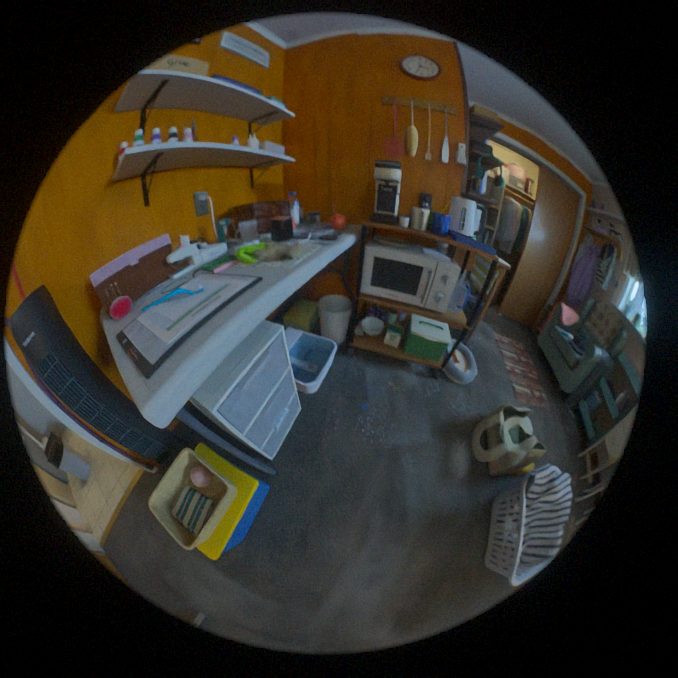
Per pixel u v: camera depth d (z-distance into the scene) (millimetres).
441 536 323
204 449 465
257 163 615
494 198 1255
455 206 561
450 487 498
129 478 370
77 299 182
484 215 526
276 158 582
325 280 1335
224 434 728
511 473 418
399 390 948
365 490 559
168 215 420
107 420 219
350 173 786
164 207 388
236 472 426
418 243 911
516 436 475
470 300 1058
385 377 1022
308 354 1078
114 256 281
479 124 287
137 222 316
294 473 621
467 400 846
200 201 517
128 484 340
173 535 153
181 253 356
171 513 234
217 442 372
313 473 624
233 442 703
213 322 212
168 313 219
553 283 956
